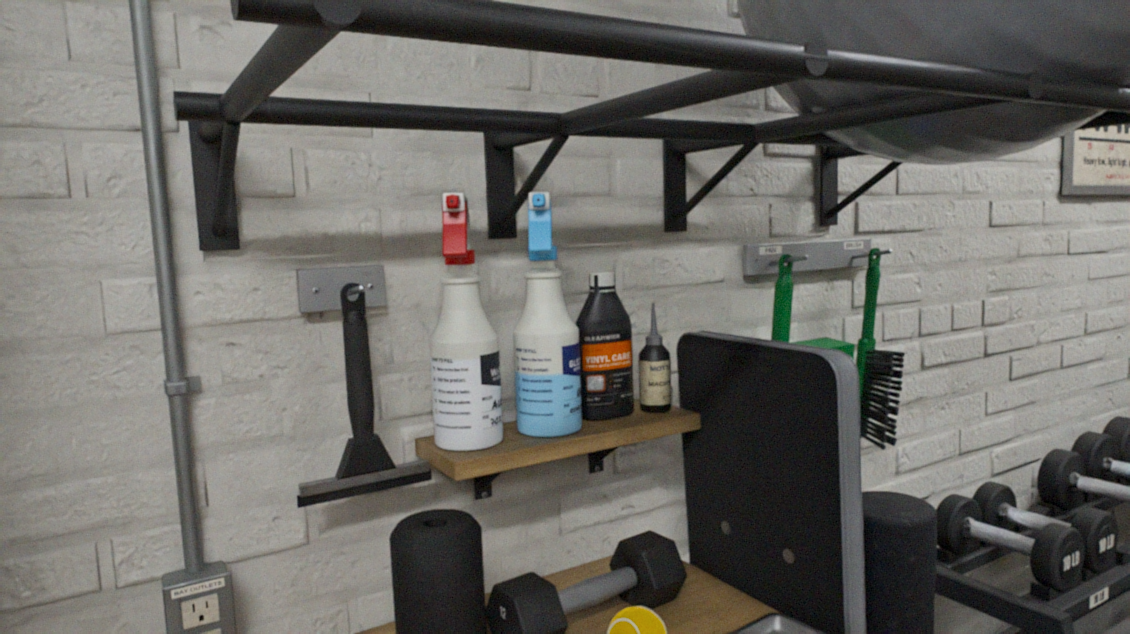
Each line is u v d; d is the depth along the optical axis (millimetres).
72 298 765
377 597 960
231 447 858
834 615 883
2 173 726
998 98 685
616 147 1094
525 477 1057
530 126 811
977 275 1587
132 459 807
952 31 739
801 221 1298
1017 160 1630
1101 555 1333
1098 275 1850
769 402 923
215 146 810
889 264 1431
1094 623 1994
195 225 820
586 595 918
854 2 771
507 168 990
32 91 733
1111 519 1345
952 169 1511
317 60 869
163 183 778
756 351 929
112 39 762
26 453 756
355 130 895
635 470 1161
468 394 885
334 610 930
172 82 794
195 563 822
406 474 898
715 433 1017
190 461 813
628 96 724
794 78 560
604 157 1082
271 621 897
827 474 861
